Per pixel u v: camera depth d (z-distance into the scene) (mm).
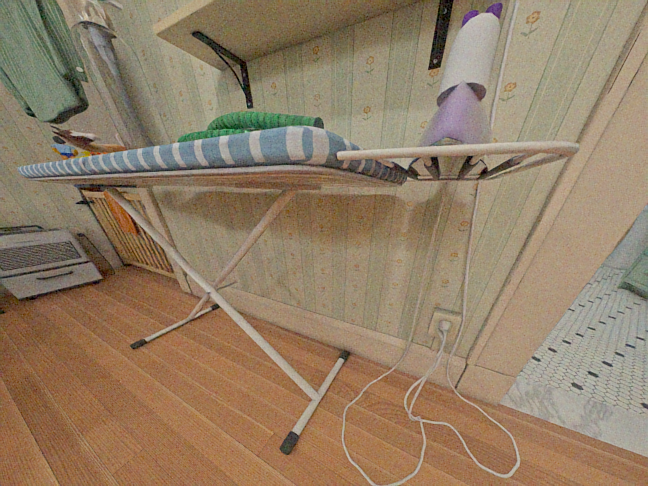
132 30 613
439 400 630
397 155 135
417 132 419
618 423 571
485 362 568
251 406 603
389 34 373
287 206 651
